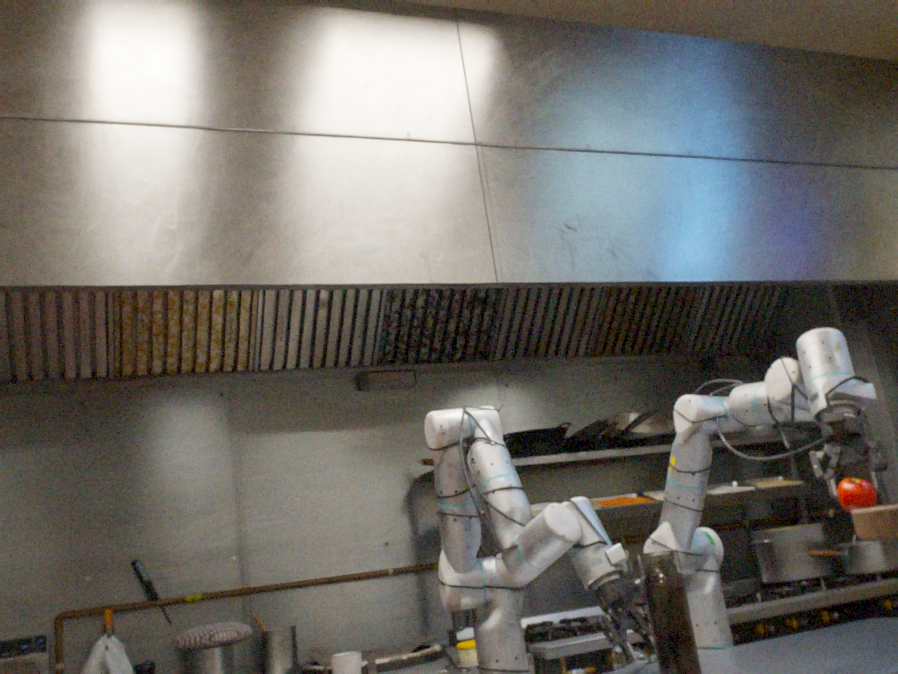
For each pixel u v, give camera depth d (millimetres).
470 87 2801
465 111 2772
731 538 4063
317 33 2657
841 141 3360
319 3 2691
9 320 3002
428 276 2562
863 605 3132
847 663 1678
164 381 3267
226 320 3245
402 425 3643
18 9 2343
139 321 3128
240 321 3267
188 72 2468
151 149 2369
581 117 2929
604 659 2720
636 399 4093
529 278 2682
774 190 3164
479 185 2717
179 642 2909
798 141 3274
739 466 4195
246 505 3326
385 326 3497
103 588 3072
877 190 3361
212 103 2467
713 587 2347
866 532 749
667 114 3073
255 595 3246
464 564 2189
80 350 3106
